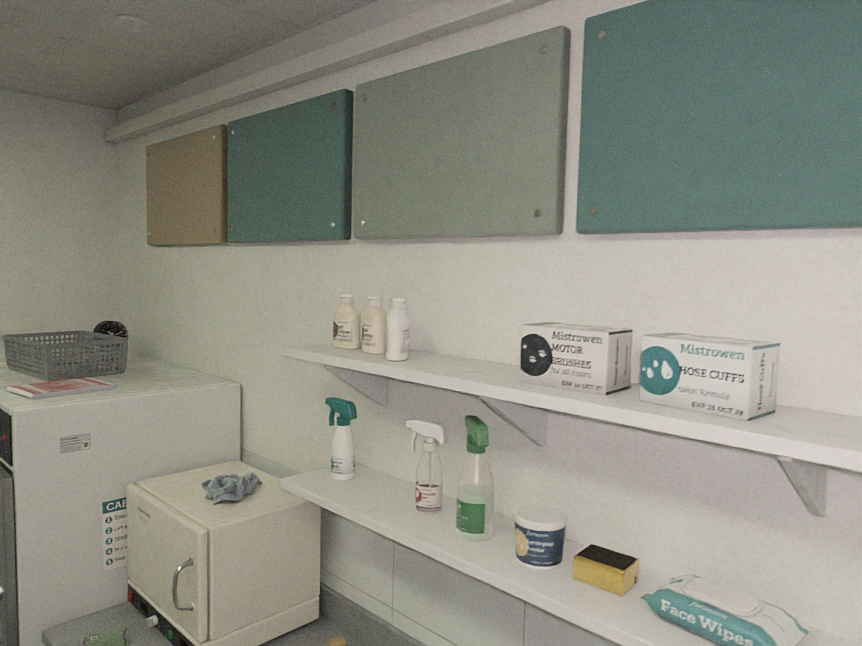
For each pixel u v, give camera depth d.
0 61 2.109
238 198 1.981
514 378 1.135
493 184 1.279
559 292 1.222
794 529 0.953
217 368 2.193
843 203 0.863
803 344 0.934
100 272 2.742
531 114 1.209
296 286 1.840
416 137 1.426
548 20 1.216
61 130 2.597
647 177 1.054
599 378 1.000
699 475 1.049
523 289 1.281
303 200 1.739
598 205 1.119
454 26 1.343
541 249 1.247
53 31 1.821
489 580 1.084
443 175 1.374
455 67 1.338
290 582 1.663
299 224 1.757
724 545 1.025
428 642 1.514
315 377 1.793
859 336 0.886
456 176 1.348
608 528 1.169
